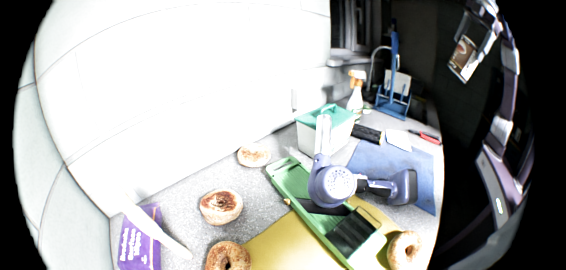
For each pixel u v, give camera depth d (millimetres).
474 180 895
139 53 226
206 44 322
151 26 215
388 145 479
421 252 158
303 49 535
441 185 289
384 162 414
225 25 327
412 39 1094
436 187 291
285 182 370
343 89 849
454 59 174
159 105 309
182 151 388
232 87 416
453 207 841
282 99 561
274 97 532
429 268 397
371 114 688
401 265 152
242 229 292
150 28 216
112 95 217
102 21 122
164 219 299
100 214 227
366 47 1102
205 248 251
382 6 900
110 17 132
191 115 369
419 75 1234
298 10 441
